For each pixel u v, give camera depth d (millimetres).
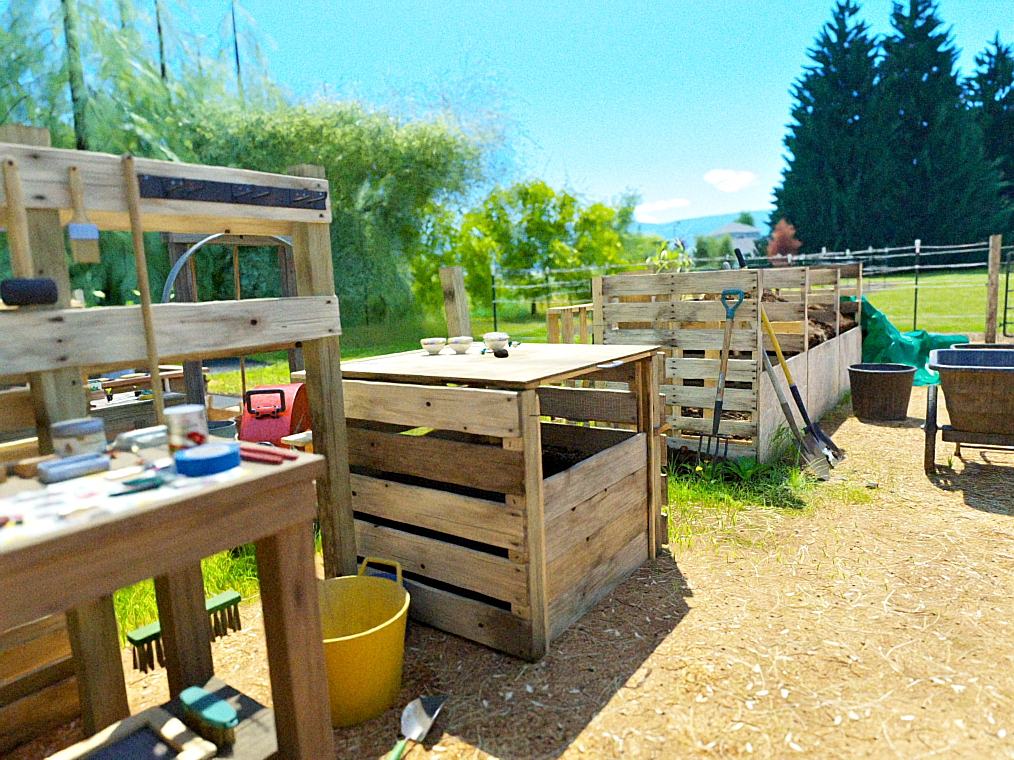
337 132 14168
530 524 2030
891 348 6841
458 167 13831
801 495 3523
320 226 2194
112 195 1655
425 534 2431
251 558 2878
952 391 3508
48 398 1579
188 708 1522
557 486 2195
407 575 2524
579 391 3072
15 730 1778
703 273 3956
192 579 1701
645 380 2732
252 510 1258
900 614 2267
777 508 3349
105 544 1048
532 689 1955
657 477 2798
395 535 2363
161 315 1768
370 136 13544
